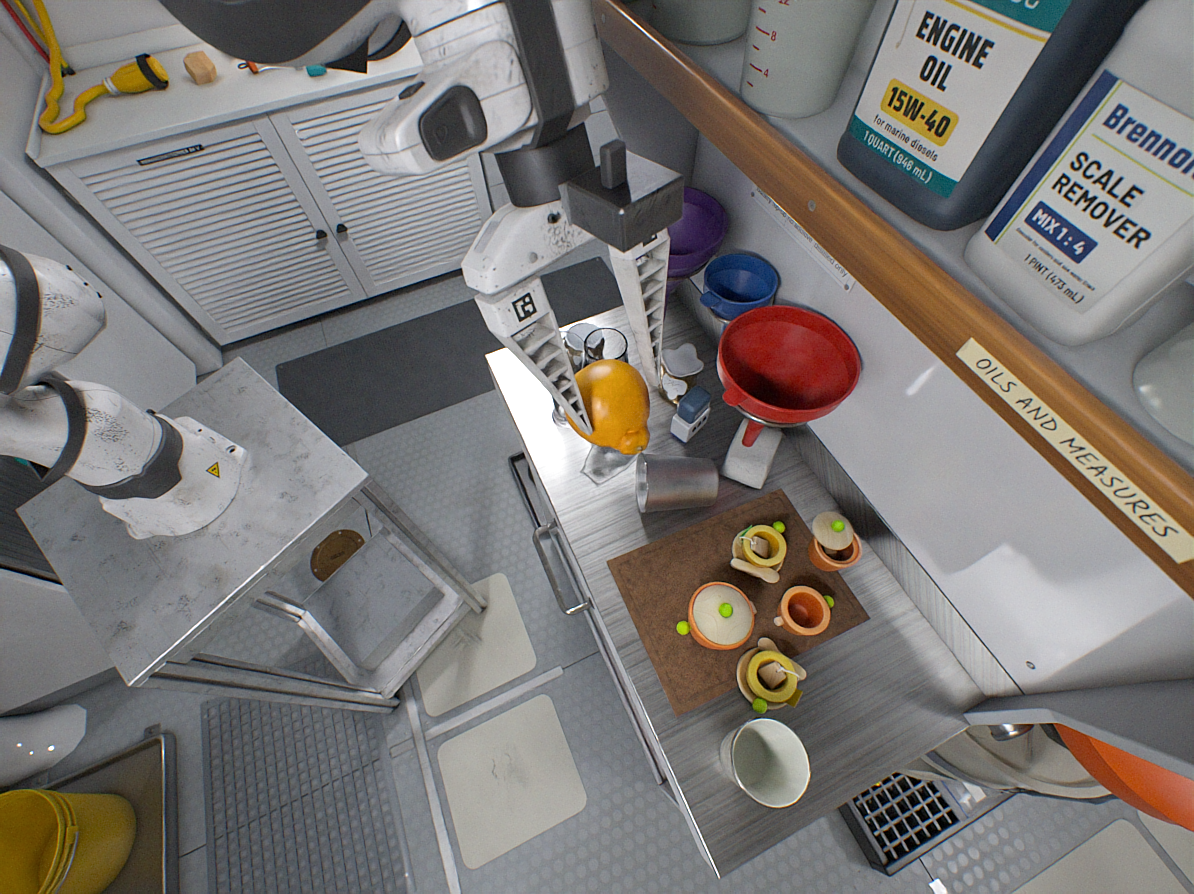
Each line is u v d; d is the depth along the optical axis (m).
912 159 0.318
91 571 0.733
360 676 1.360
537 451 0.776
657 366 0.400
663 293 0.368
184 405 0.880
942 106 0.290
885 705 0.586
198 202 1.682
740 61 0.457
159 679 0.689
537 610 1.577
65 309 0.517
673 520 0.711
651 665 0.617
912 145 0.314
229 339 2.102
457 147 0.229
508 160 0.270
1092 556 0.415
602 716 1.423
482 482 1.810
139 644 0.679
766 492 0.727
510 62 0.222
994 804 1.219
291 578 1.658
